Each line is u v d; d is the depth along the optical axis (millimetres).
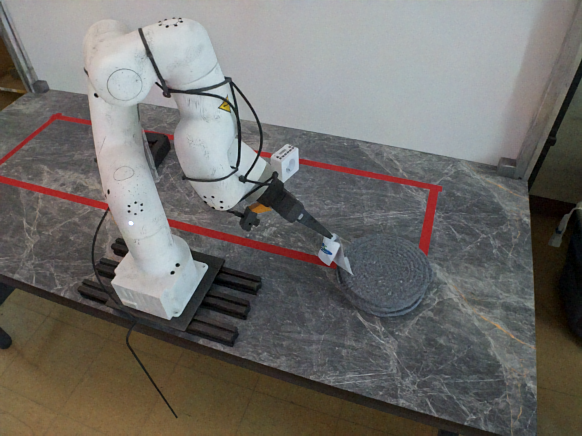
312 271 908
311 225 785
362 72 1078
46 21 1285
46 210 1057
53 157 1211
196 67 550
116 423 1388
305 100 1193
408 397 716
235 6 1061
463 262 914
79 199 1082
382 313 815
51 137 1283
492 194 1060
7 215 1048
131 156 685
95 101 656
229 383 1483
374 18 973
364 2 954
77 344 1594
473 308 834
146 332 879
